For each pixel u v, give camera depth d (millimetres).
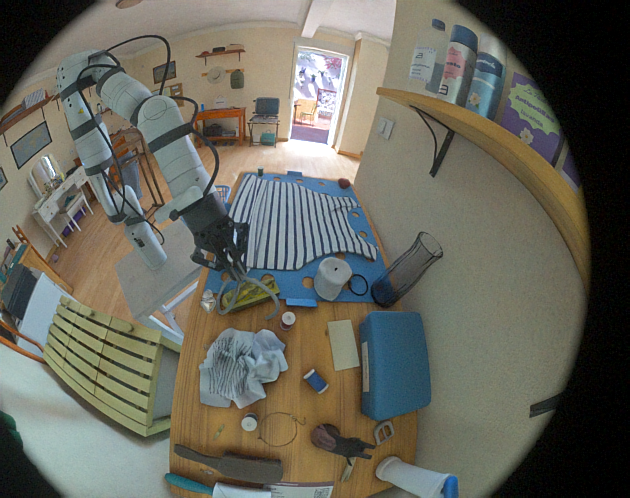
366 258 495
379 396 226
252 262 446
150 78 1851
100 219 1717
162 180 2255
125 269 584
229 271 335
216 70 2046
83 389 290
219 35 1390
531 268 69
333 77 4135
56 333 365
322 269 367
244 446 214
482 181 160
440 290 293
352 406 266
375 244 529
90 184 1654
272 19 1101
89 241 1471
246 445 216
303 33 1322
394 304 408
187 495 114
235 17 954
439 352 257
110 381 353
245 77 2259
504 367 85
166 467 207
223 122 3067
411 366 254
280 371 311
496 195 133
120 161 1078
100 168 244
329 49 1644
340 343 348
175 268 609
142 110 152
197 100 2572
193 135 3207
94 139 190
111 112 1672
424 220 354
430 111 151
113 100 128
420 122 292
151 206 1855
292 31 1390
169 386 537
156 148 196
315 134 4175
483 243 178
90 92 916
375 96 2103
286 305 397
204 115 2546
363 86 1999
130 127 2247
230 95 2569
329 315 387
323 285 381
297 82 4492
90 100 1031
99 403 287
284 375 307
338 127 3054
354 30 1054
